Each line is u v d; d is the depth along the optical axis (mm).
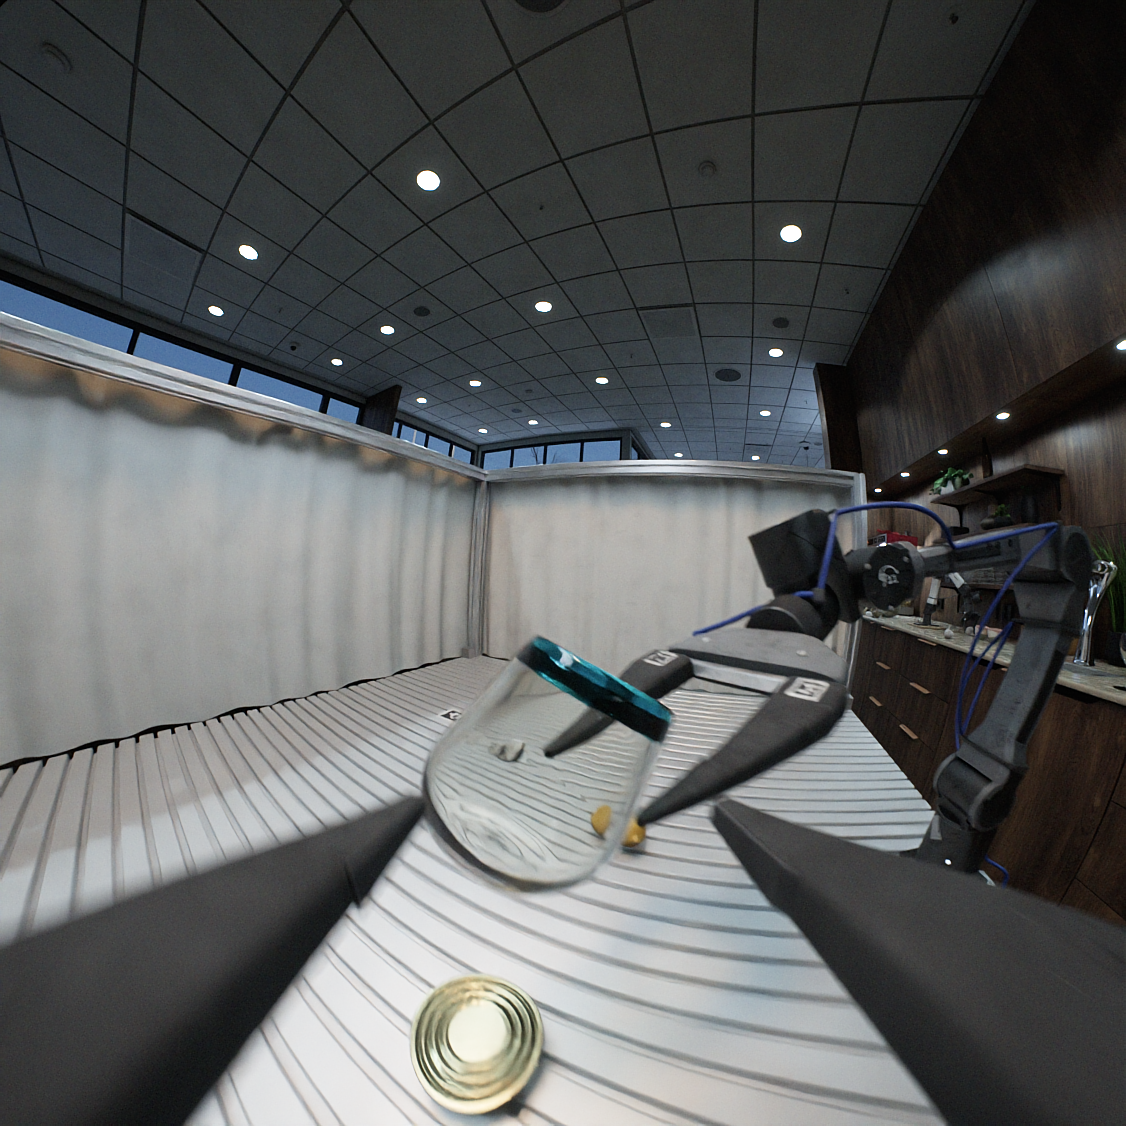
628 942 218
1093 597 495
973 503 1446
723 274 2183
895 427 2063
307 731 521
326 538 733
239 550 517
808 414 4556
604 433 6784
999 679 704
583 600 1171
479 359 4046
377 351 3474
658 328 3202
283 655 627
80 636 223
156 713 332
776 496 951
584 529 1169
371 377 4133
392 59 528
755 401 4598
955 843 188
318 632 726
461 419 6217
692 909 256
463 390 4972
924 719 1169
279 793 327
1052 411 693
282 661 624
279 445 564
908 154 674
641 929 234
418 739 610
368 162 1020
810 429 5077
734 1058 98
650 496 1092
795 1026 110
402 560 1009
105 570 256
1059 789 370
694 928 229
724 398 4721
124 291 1111
